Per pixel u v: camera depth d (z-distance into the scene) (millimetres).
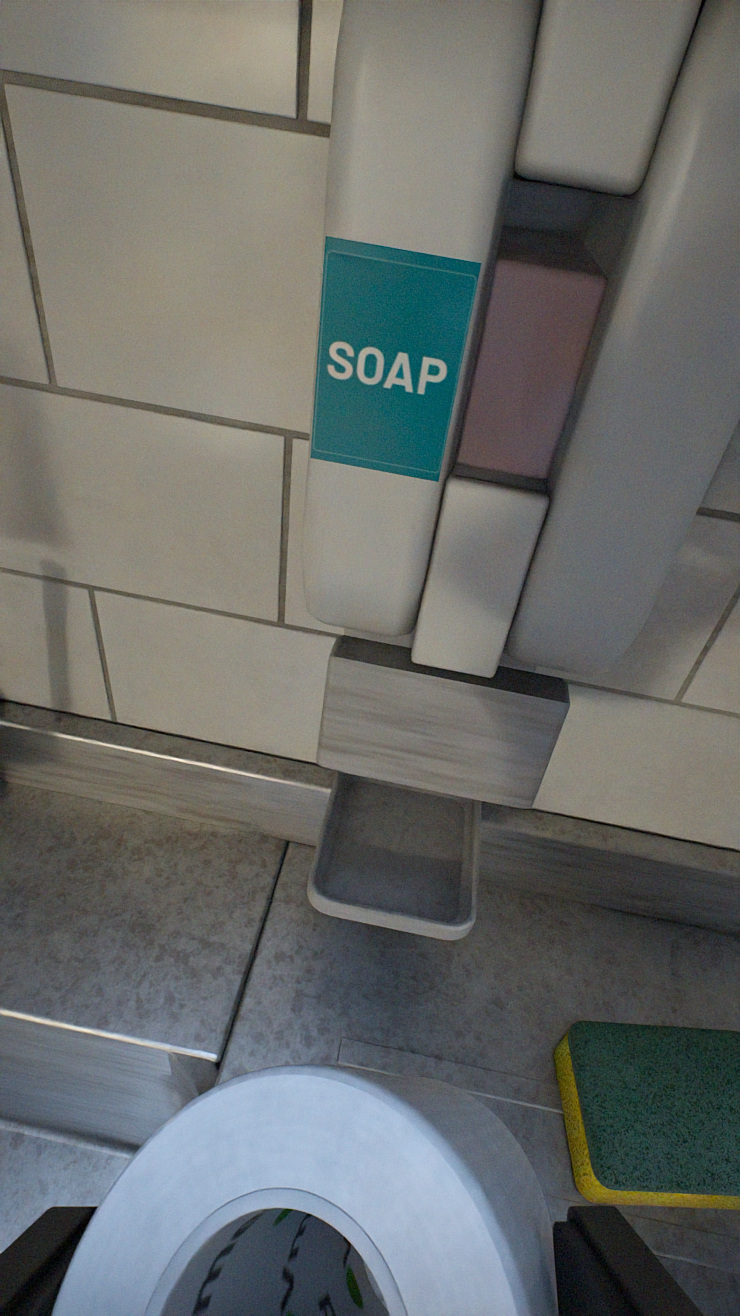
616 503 167
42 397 275
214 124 209
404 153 131
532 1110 320
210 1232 60
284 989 348
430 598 195
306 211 220
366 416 162
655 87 124
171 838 408
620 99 125
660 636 301
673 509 166
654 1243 286
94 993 335
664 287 138
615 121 127
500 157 131
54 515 310
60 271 243
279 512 291
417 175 133
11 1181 425
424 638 205
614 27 119
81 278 244
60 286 246
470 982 364
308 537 188
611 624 188
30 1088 399
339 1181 60
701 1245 287
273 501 288
